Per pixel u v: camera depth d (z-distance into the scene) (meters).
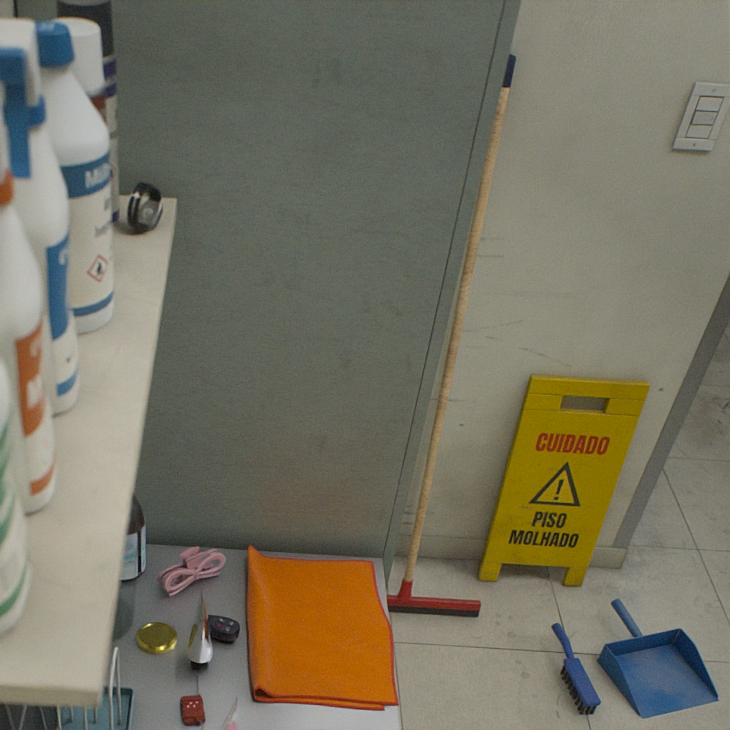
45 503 0.755
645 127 2.014
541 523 2.654
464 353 2.388
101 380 0.879
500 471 2.627
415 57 1.048
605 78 1.954
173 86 1.078
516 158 2.067
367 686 1.339
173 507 1.488
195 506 1.485
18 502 0.655
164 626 1.391
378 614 1.434
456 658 2.578
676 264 2.212
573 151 2.053
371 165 1.127
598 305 2.288
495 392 2.460
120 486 0.780
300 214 1.170
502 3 1.010
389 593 2.732
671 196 2.108
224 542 1.533
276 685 1.331
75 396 0.849
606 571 2.830
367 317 1.259
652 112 1.994
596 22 1.887
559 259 2.215
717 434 3.315
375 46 1.042
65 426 0.831
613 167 2.072
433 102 1.078
